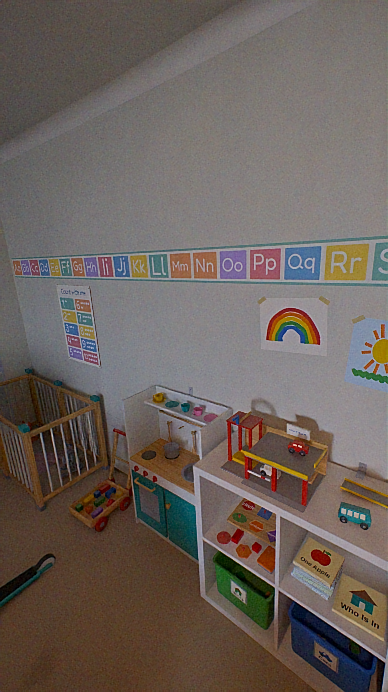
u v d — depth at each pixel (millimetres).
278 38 1153
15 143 2344
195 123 1436
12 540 2034
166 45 1349
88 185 2003
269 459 1257
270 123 1237
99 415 2510
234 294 1528
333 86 1085
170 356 1922
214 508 1567
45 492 2428
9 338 3057
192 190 1532
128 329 2115
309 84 1127
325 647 1236
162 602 1630
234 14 1186
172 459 1921
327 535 1077
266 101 1227
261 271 1410
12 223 2754
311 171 1188
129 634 1505
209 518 1543
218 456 1487
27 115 1937
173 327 1844
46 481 2547
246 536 1511
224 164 1397
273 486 1243
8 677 1386
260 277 1420
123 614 1587
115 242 1978
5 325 3014
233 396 1690
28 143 2280
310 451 1295
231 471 1373
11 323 3052
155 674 1363
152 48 1364
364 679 1179
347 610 1185
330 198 1170
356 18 1009
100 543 1975
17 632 1542
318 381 1372
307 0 1073
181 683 1332
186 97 1433
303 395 1433
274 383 1512
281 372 1473
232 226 1446
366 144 1066
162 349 1952
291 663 1349
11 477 2530
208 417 1740
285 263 1333
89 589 1712
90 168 1952
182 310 1767
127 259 1947
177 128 1500
